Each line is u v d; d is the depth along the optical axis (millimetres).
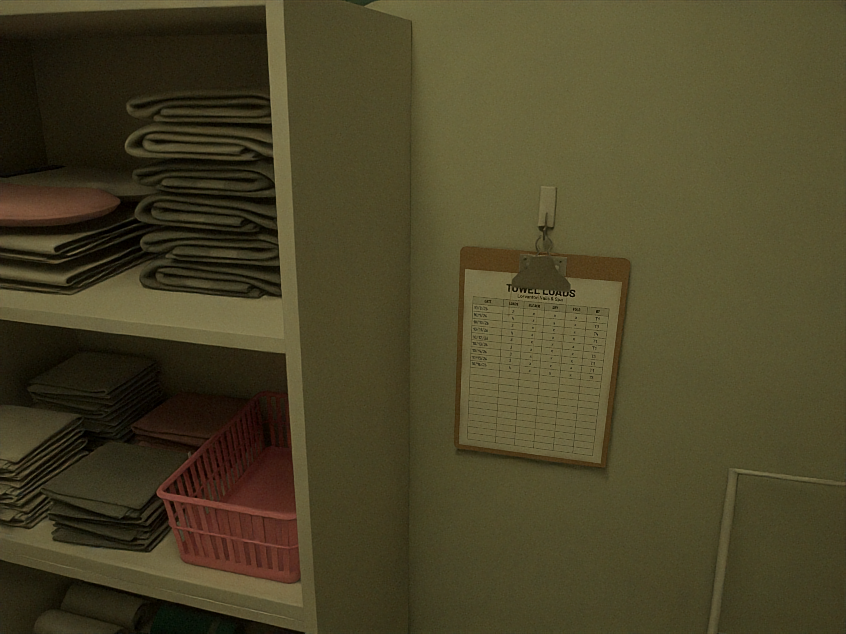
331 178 644
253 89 664
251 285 727
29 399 1060
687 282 880
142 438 1001
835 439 899
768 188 818
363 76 703
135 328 655
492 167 893
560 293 914
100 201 757
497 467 1043
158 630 1091
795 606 996
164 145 689
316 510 689
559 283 904
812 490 930
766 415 912
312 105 585
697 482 969
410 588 1166
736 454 940
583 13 805
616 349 920
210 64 932
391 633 1070
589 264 892
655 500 995
